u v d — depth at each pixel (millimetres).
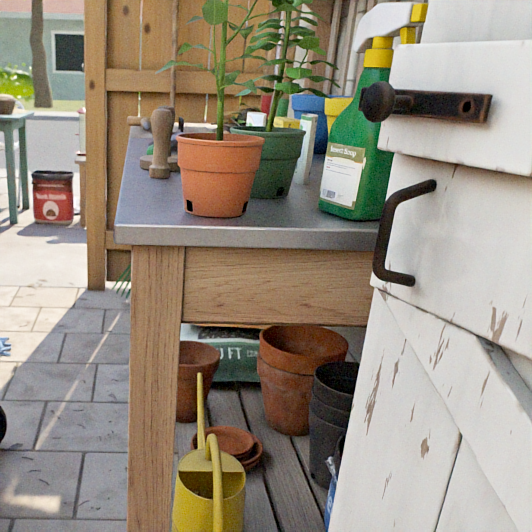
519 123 387
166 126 947
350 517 672
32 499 1614
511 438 449
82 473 1730
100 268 3099
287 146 807
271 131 838
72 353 2449
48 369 2313
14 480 1686
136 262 720
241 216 737
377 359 601
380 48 678
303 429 1511
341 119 727
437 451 543
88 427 1948
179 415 1553
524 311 426
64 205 4382
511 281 432
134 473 844
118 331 2669
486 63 403
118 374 2291
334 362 1340
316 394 1273
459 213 466
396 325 571
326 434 1264
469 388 479
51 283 3238
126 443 1870
